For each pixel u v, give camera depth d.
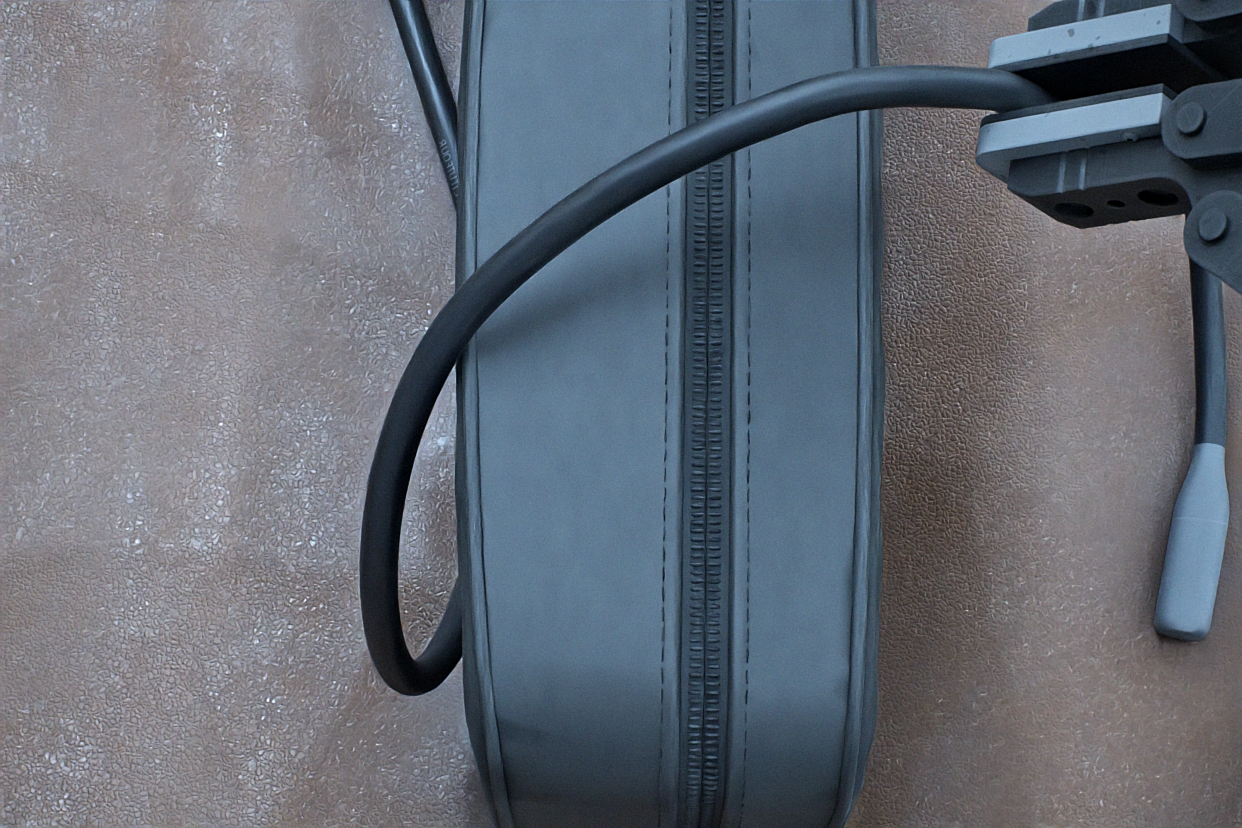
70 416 0.601
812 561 0.457
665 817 0.468
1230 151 0.421
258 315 0.607
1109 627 0.585
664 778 0.455
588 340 0.469
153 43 0.626
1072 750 0.578
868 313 0.469
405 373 0.471
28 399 0.602
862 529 0.458
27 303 0.608
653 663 0.451
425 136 0.618
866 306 0.470
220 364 0.604
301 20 0.627
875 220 0.477
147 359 0.604
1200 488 0.583
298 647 0.586
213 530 0.593
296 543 0.592
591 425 0.464
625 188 0.452
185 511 0.594
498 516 0.462
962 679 0.583
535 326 0.471
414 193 0.615
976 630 0.586
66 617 0.588
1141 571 0.589
